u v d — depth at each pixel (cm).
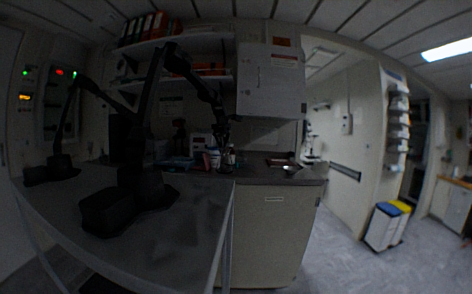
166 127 122.2
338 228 162.1
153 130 123.0
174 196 40.2
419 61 75.6
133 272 15.0
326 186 236.9
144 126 36.3
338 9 70.8
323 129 257.3
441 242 58.9
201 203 39.5
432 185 117.7
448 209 78.1
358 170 159.4
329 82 225.8
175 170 76.3
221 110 71.2
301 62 85.4
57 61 69.6
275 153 119.6
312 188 71.4
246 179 70.8
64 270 57.5
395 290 49.8
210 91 60.7
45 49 55.2
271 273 80.2
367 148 143.5
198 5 88.3
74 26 65.0
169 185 47.8
